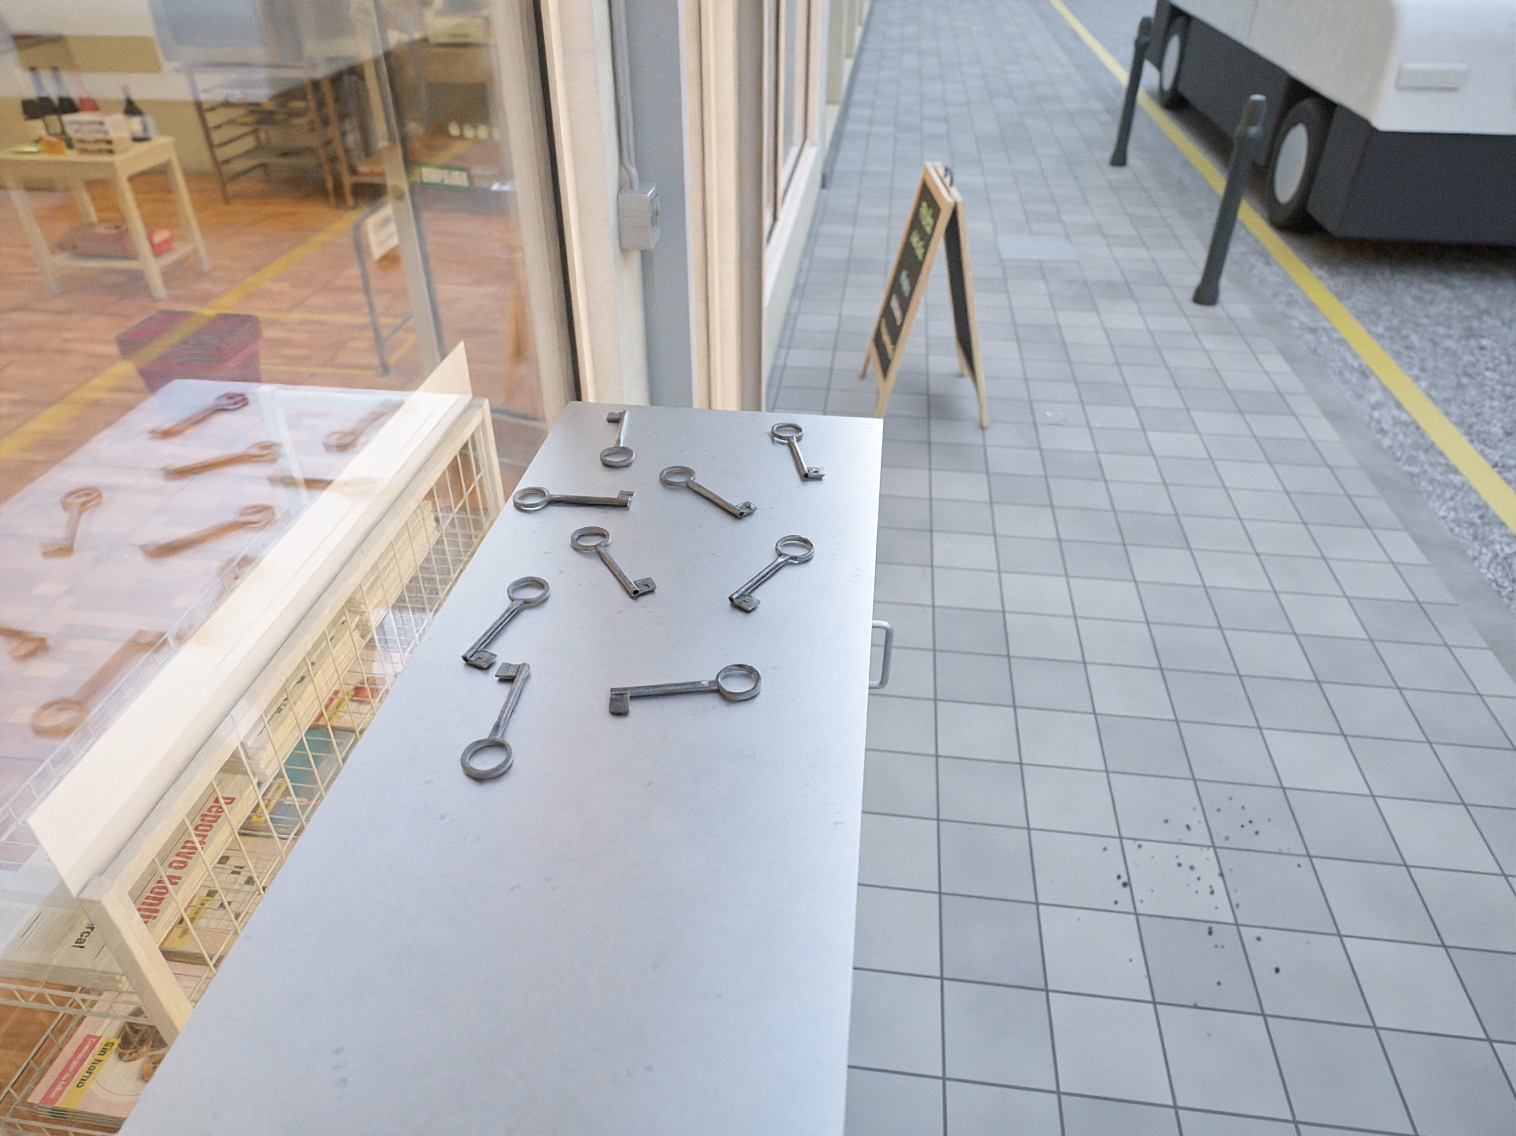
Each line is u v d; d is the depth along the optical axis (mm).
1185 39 8020
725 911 767
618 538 1181
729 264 3015
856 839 823
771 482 1283
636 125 1712
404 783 873
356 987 717
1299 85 5806
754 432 1392
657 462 1325
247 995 712
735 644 1024
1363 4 4882
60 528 3306
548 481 1287
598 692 966
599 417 1430
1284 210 5709
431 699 959
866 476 1294
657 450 1352
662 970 727
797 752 902
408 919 762
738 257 3031
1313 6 5478
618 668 994
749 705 951
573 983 719
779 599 1084
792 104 5062
